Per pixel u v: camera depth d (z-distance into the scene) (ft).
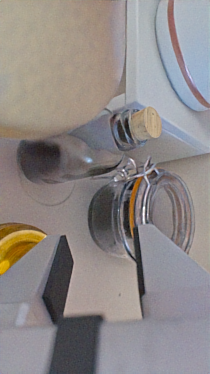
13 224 0.492
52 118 0.167
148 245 0.249
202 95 0.606
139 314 0.856
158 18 0.569
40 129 0.167
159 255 0.232
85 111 0.187
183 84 0.593
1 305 0.190
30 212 0.594
